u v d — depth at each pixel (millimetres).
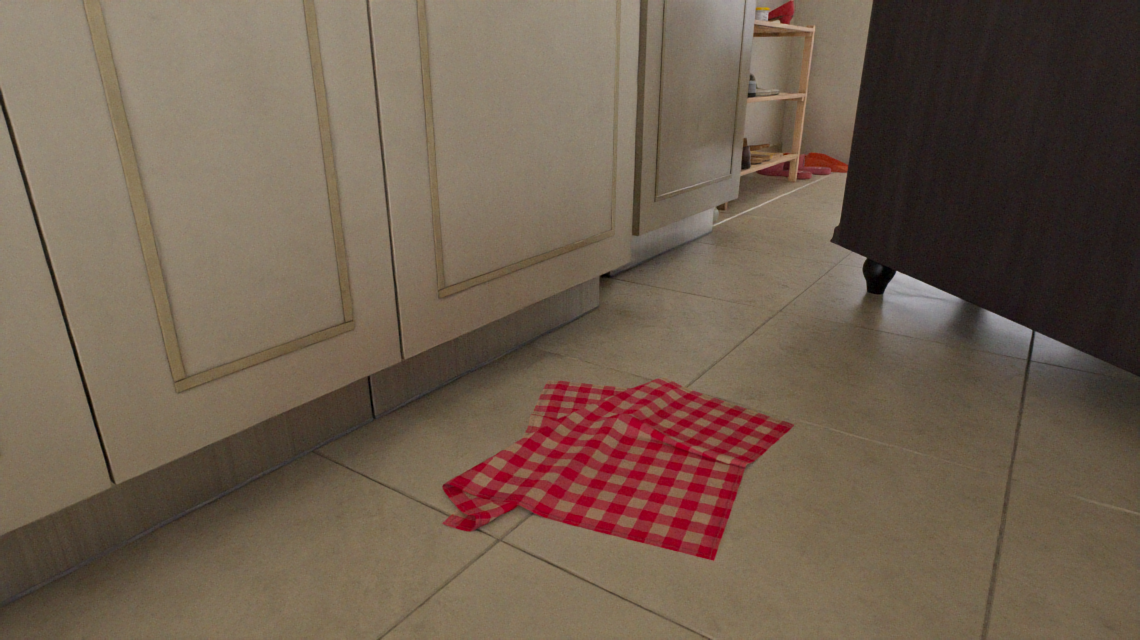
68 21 530
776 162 2770
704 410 1020
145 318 624
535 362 1182
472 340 1127
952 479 857
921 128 1274
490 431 959
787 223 2238
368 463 880
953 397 1070
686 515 782
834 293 1554
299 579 682
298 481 841
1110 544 743
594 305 1429
